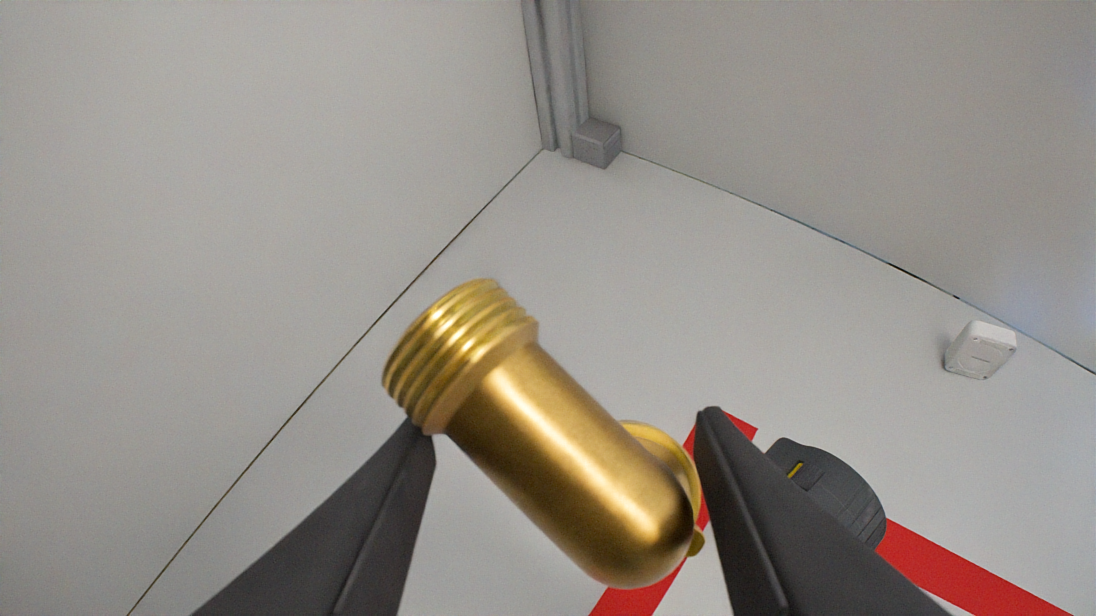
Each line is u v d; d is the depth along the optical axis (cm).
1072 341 28.6
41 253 18.3
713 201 41.4
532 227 42.2
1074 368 29.1
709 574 27.2
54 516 22.5
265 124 25.2
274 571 6.5
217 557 30.7
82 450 23.0
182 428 28.3
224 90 22.5
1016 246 27.9
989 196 27.3
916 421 29.7
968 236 30.1
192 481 30.3
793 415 31.3
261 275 29.2
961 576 24.1
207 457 30.7
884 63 26.5
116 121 18.9
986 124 24.5
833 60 28.5
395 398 9.1
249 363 30.9
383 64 29.5
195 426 29.1
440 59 32.9
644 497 8.1
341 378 37.0
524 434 8.4
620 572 8.1
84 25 15.9
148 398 25.7
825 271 36.6
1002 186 26.2
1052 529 24.0
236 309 28.6
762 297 36.2
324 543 7.1
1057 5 17.6
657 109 40.2
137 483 26.7
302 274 31.7
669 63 36.3
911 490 27.5
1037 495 25.4
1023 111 22.4
